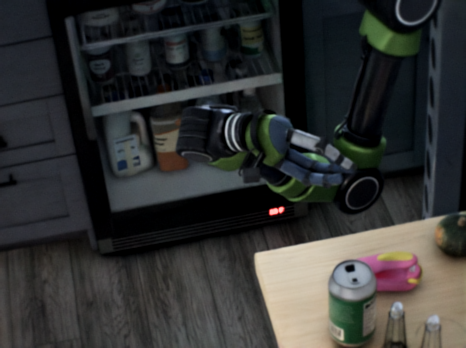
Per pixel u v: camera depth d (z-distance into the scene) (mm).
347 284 1417
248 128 1624
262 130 1606
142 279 2912
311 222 3037
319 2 2627
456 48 1966
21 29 2507
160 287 2884
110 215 2833
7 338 2777
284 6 2533
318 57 2730
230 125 1638
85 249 3020
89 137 2585
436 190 2189
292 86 2684
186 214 2879
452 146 2115
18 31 2509
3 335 2786
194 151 1675
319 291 1575
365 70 1798
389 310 1534
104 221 2837
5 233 2886
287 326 1527
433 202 2210
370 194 1901
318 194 1853
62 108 2672
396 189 3117
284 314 1545
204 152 1673
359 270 1435
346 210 1901
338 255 1629
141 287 2889
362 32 1776
